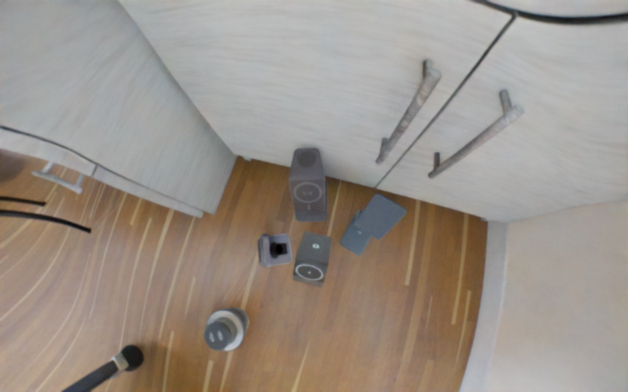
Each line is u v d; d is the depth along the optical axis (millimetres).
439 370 401
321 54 173
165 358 404
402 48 146
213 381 395
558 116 135
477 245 487
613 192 195
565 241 267
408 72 166
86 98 148
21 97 116
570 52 95
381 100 209
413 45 140
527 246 358
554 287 266
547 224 316
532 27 91
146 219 510
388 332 433
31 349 396
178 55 201
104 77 159
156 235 497
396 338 429
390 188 433
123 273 464
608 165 161
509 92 141
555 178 212
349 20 135
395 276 470
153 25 155
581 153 159
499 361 321
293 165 345
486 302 426
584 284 226
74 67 133
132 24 165
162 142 291
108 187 539
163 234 498
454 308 444
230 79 232
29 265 460
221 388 390
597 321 209
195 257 482
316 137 318
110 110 183
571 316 230
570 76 106
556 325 244
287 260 471
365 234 489
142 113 236
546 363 241
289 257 473
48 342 399
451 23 111
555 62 102
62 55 126
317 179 342
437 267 474
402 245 491
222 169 499
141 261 476
